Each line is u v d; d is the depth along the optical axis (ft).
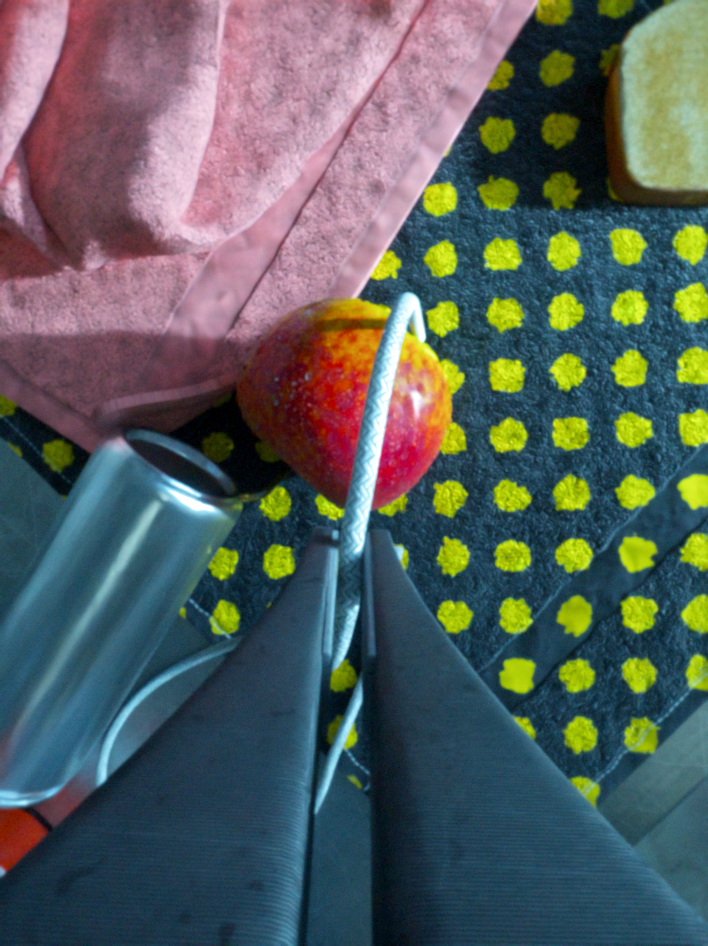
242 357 0.815
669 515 0.778
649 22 0.715
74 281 0.842
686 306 0.768
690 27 0.710
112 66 0.759
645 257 0.772
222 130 0.784
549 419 0.791
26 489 0.888
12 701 0.688
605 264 0.778
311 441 0.599
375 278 0.809
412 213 0.801
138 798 0.182
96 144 0.742
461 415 0.803
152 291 0.828
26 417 0.870
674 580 0.780
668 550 0.779
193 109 0.728
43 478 0.870
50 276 0.845
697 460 0.772
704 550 0.775
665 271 0.770
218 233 0.765
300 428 0.597
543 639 0.800
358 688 0.814
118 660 0.706
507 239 0.790
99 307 0.839
